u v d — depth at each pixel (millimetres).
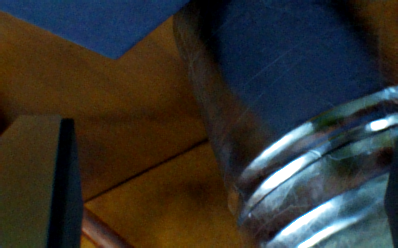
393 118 213
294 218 213
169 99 303
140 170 341
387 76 218
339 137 212
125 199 340
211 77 241
